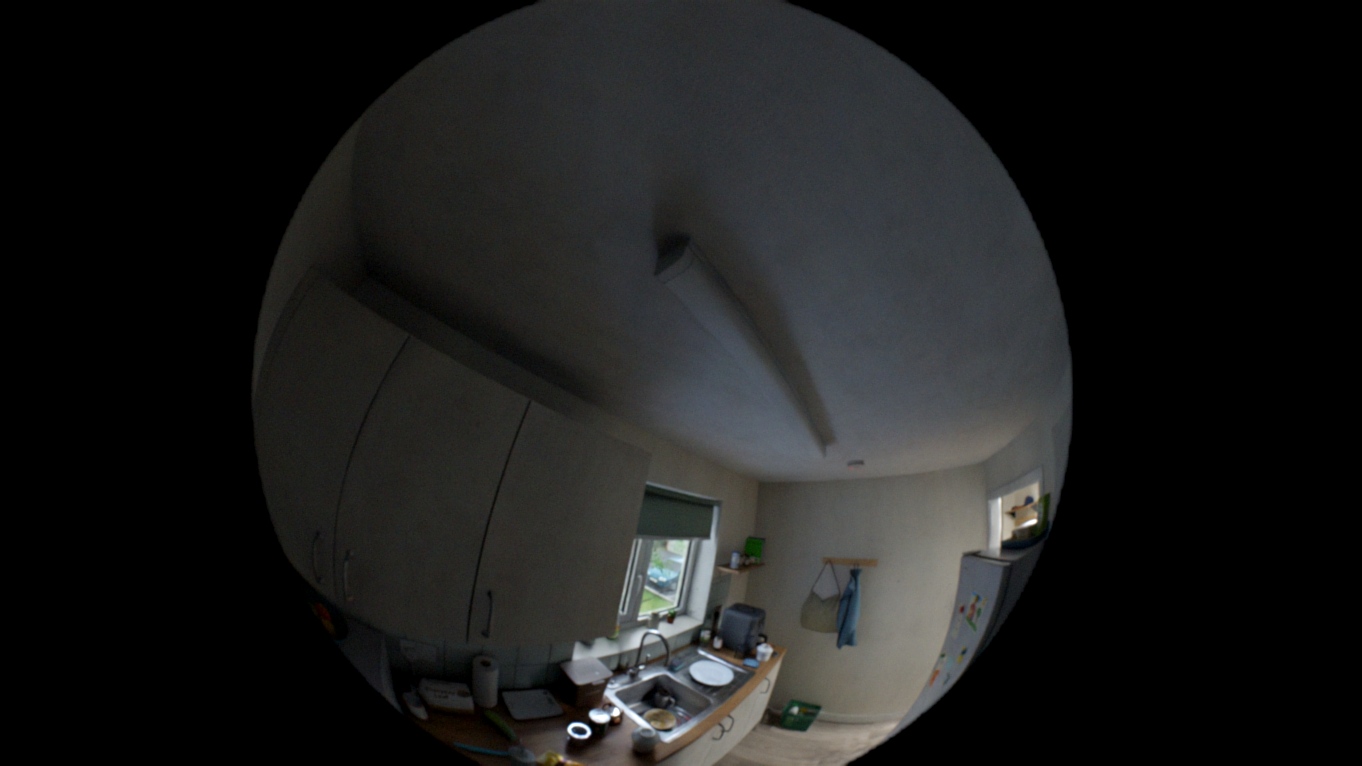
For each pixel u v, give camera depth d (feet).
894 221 0.661
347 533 0.641
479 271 1.453
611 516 2.355
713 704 1.906
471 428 1.574
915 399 1.758
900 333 1.198
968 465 3.133
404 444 1.163
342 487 0.721
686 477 4.934
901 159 0.410
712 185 0.825
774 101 0.440
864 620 3.364
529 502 1.794
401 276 1.480
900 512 4.160
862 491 5.180
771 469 5.553
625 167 0.801
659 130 0.638
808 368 1.828
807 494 6.311
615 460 2.550
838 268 1.003
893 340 1.274
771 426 3.088
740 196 0.841
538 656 1.954
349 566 0.547
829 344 1.520
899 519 4.100
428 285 1.608
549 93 0.470
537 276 1.475
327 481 0.619
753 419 2.989
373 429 0.996
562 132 0.646
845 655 3.075
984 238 0.392
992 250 0.395
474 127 0.534
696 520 5.161
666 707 2.131
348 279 1.088
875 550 4.188
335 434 0.745
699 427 3.635
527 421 1.939
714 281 1.183
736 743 1.706
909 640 2.144
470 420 1.579
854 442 3.073
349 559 0.573
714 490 5.611
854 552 4.561
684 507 4.962
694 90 0.469
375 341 1.053
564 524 1.971
